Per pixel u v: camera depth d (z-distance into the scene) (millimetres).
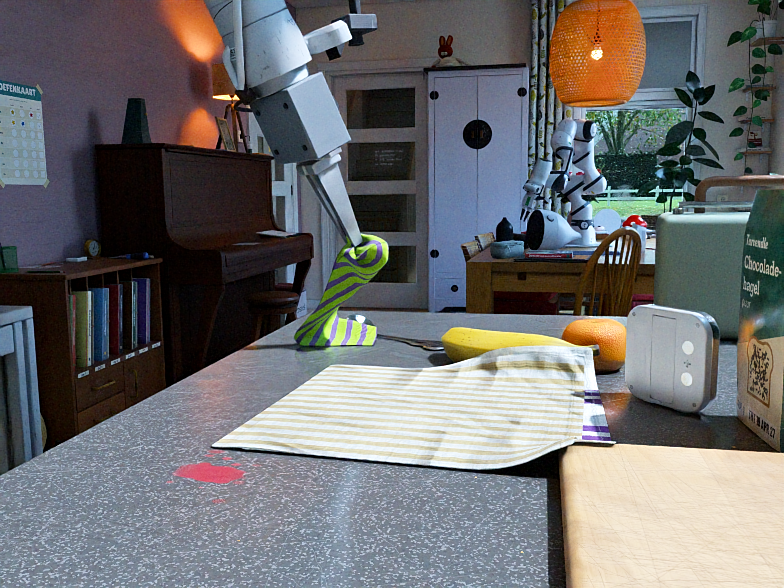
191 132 4697
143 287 3493
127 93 3971
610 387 640
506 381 651
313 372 704
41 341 2890
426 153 6668
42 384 2915
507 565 338
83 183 3603
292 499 414
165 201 3599
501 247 3481
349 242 801
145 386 3424
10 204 3113
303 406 585
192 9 4688
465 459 465
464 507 401
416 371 693
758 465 414
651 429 527
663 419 550
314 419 551
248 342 4644
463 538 365
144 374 3414
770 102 5965
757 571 300
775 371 479
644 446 446
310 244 4934
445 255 6214
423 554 349
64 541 367
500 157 6020
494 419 546
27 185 3213
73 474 455
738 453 433
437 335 878
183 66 4581
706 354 543
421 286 6837
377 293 6929
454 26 6371
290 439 507
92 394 3020
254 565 341
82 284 3092
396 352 788
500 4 6273
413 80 6606
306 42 732
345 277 816
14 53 3125
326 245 6840
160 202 3592
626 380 610
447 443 495
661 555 313
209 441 512
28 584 327
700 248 822
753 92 5980
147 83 4169
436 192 6160
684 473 403
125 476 450
